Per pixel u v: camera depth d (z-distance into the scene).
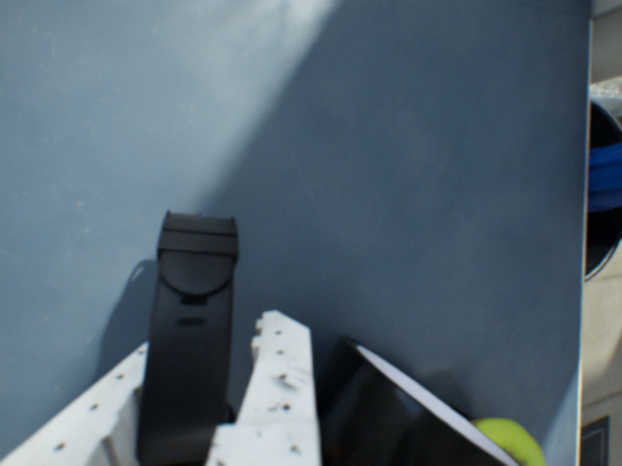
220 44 0.150
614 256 1.155
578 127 0.233
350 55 0.171
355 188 0.178
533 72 0.214
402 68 0.182
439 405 0.177
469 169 0.203
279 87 0.160
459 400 0.216
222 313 0.089
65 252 0.136
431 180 0.195
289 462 0.051
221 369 0.085
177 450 0.084
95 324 0.142
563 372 0.250
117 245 0.142
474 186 0.206
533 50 0.213
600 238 0.402
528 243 0.226
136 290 0.146
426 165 0.192
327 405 0.125
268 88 0.158
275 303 0.168
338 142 0.173
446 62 0.191
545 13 0.214
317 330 0.178
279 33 0.158
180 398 0.081
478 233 0.210
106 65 0.136
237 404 0.166
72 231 0.136
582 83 0.231
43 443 0.068
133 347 0.148
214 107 0.151
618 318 1.192
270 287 0.167
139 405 0.084
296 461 0.052
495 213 0.213
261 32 0.155
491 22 0.200
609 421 1.218
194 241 0.096
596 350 1.164
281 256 0.167
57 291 0.136
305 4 0.161
